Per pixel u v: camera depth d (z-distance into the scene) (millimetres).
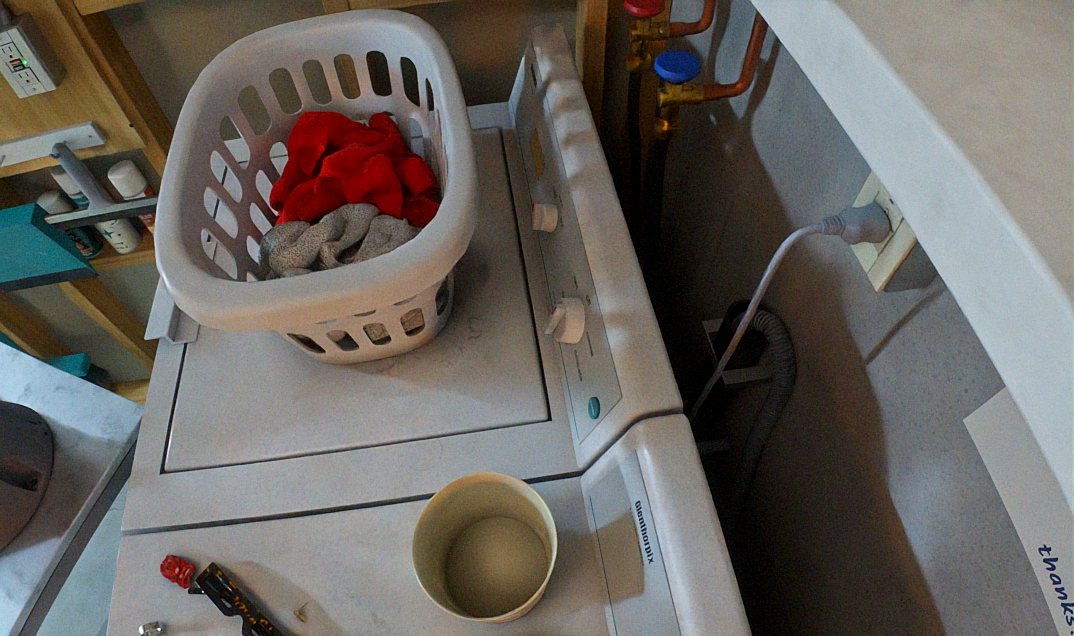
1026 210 78
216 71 703
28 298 1368
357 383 721
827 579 681
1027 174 82
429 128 796
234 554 610
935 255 93
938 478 466
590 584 585
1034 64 99
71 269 1148
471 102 1124
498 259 824
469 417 691
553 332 683
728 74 770
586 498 627
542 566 594
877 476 558
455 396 707
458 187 565
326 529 624
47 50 790
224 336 767
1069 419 70
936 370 456
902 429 510
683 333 1143
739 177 789
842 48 109
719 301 929
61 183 1033
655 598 484
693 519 482
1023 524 373
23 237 1022
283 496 645
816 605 716
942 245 91
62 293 1376
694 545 470
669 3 932
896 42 102
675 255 1124
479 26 997
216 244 856
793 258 674
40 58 775
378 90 1052
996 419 393
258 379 729
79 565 1468
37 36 766
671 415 536
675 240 1111
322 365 737
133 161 1103
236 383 727
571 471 651
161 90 992
